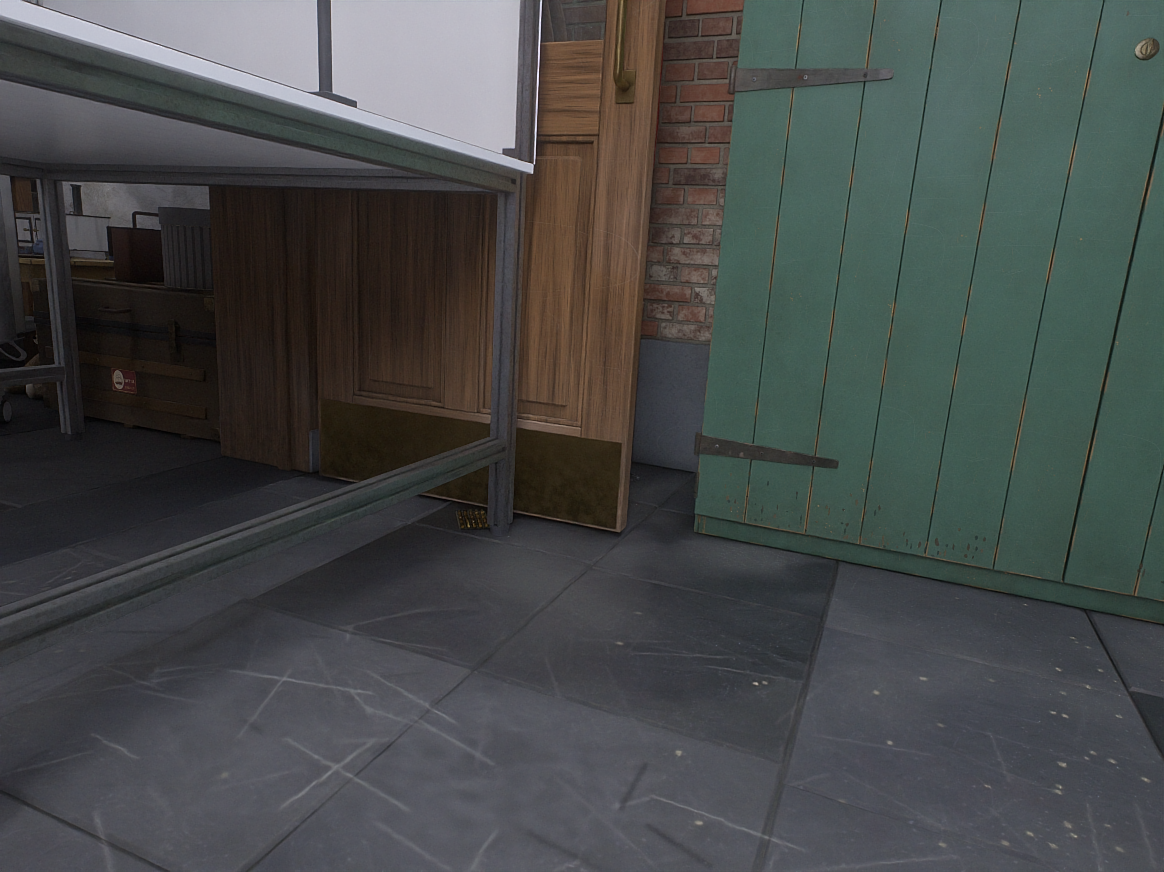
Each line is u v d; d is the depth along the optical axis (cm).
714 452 167.5
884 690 113.2
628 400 162.4
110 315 234.2
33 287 245.5
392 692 104.6
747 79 151.4
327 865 75.0
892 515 155.3
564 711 102.7
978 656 125.5
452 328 175.3
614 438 165.2
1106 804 91.4
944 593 150.2
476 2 152.1
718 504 169.6
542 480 173.5
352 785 86.2
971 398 145.8
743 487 166.6
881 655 123.7
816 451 159.1
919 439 150.7
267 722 96.5
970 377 145.2
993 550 149.0
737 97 153.0
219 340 207.3
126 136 137.7
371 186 163.6
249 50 176.9
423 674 109.6
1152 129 128.2
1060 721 108.2
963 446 147.8
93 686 102.2
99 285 234.6
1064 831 86.4
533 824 81.9
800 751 97.4
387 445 187.9
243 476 197.4
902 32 139.8
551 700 105.1
